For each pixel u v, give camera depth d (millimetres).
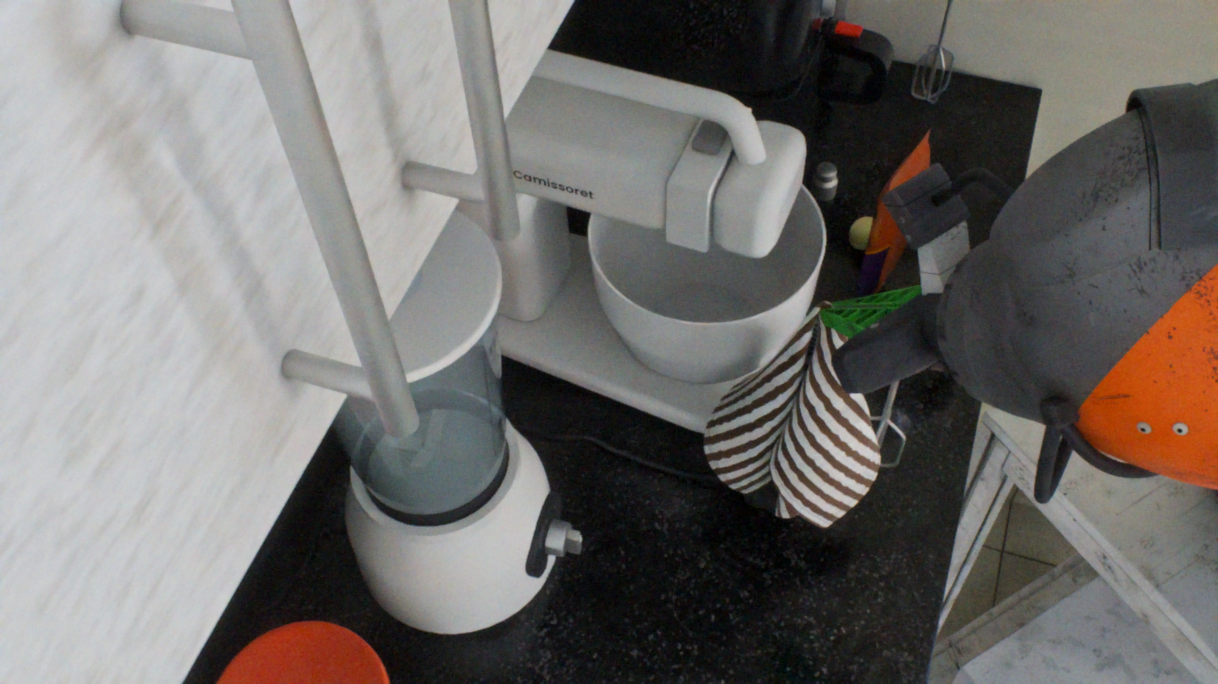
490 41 332
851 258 1205
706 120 911
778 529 1024
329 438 1095
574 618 981
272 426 348
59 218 239
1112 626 1635
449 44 400
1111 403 497
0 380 235
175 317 287
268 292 326
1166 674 1592
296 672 795
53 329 246
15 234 228
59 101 231
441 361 691
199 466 315
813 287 986
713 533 1023
